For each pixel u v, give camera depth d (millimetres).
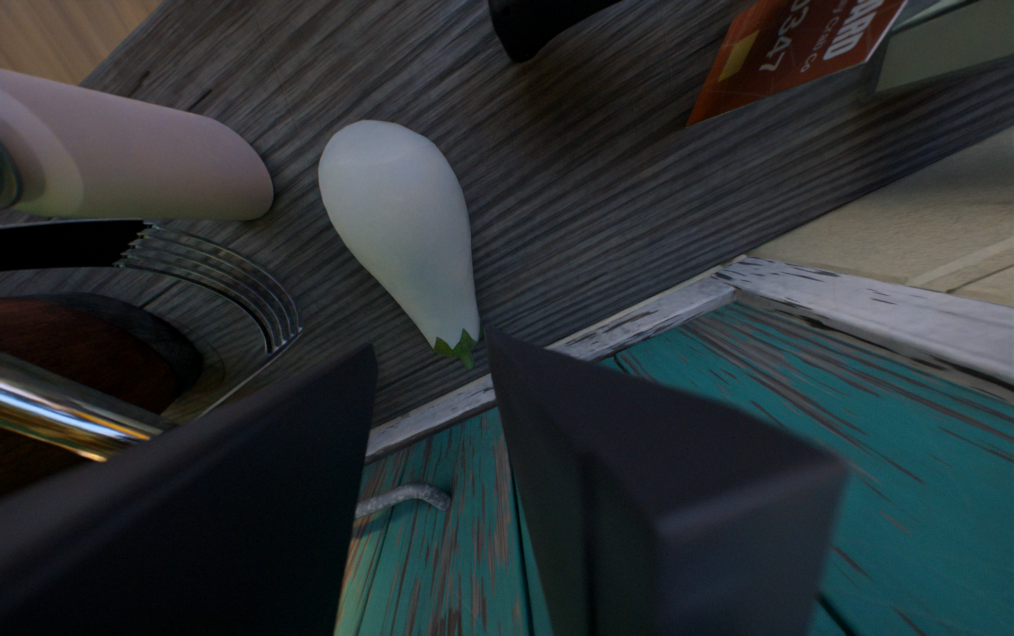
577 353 220
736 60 131
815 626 78
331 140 97
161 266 167
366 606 145
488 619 115
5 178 69
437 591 133
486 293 205
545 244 190
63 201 81
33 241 104
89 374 140
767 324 164
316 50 124
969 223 146
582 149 160
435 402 268
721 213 193
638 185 175
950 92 167
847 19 91
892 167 189
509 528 141
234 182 125
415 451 231
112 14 149
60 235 109
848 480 97
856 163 185
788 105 160
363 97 135
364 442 67
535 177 165
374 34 124
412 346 224
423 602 132
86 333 147
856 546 85
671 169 172
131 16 151
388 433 262
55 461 133
